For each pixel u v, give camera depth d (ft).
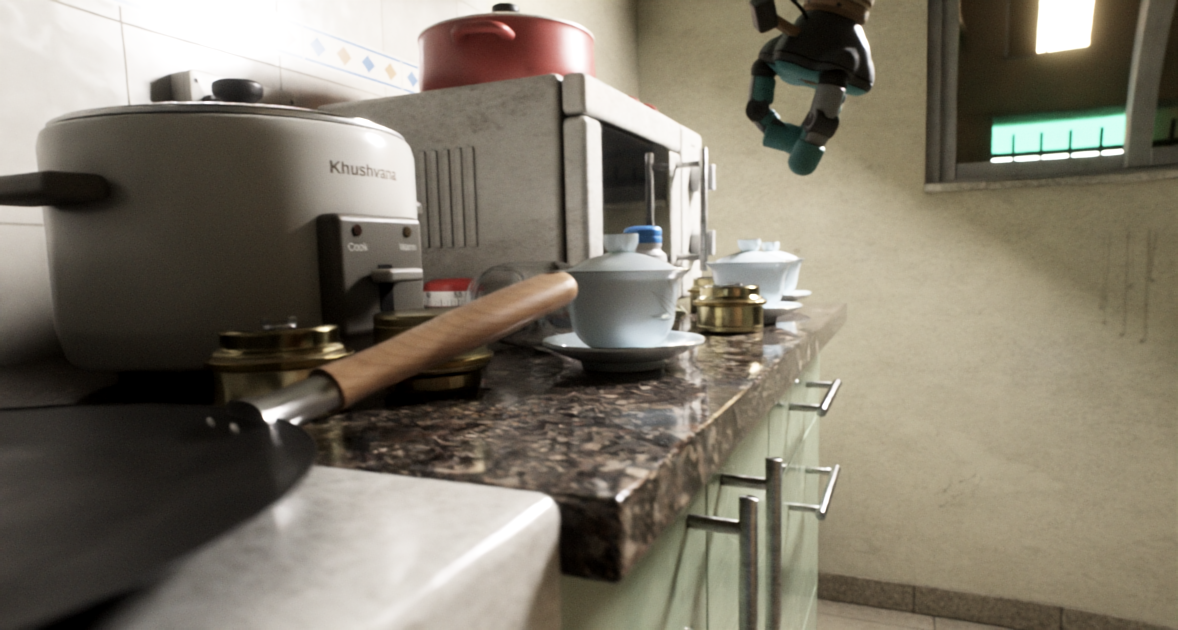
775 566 1.758
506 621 0.675
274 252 1.506
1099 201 5.492
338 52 3.239
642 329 1.613
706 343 2.147
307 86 3.079
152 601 0.546
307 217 1.539
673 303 1.660
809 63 2.156
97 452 0.837
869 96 6.073
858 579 6.493
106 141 1.434
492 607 0.651
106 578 0.459
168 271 1.453
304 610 0.527
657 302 1.612
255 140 1.472
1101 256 5.522
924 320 6.081
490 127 2.578
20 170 2.098
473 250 2.661
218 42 2.678
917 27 5.871
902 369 6.191
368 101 2.786
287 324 1.260
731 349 1.999
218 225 1.461
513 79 2.532
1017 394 5.852
